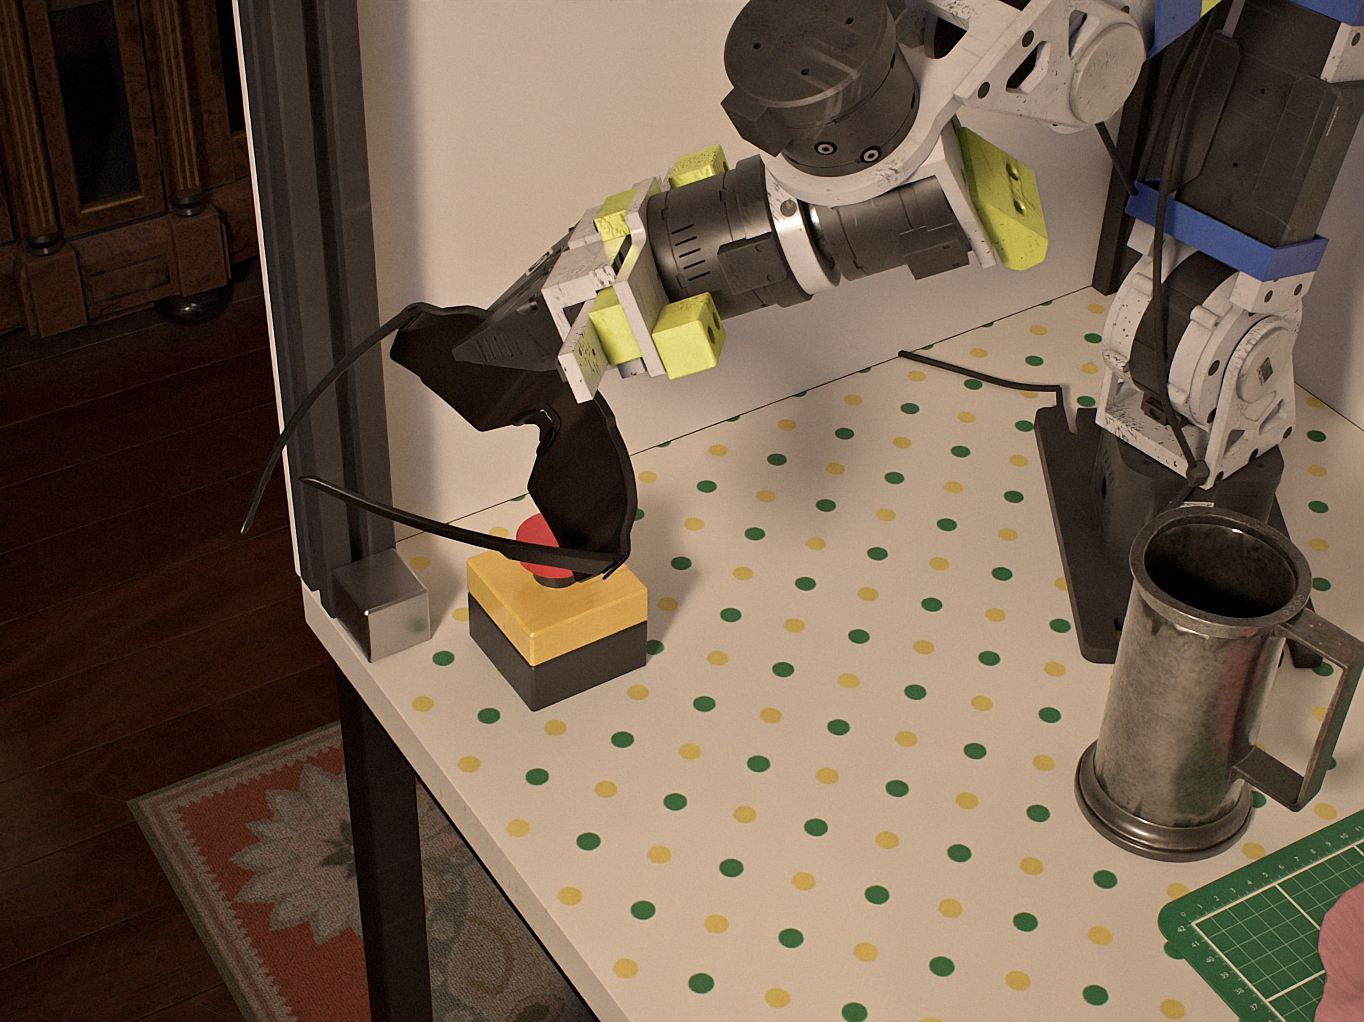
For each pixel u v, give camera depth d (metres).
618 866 0.989
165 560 2.465
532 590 1.055
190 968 2.013
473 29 1.002
